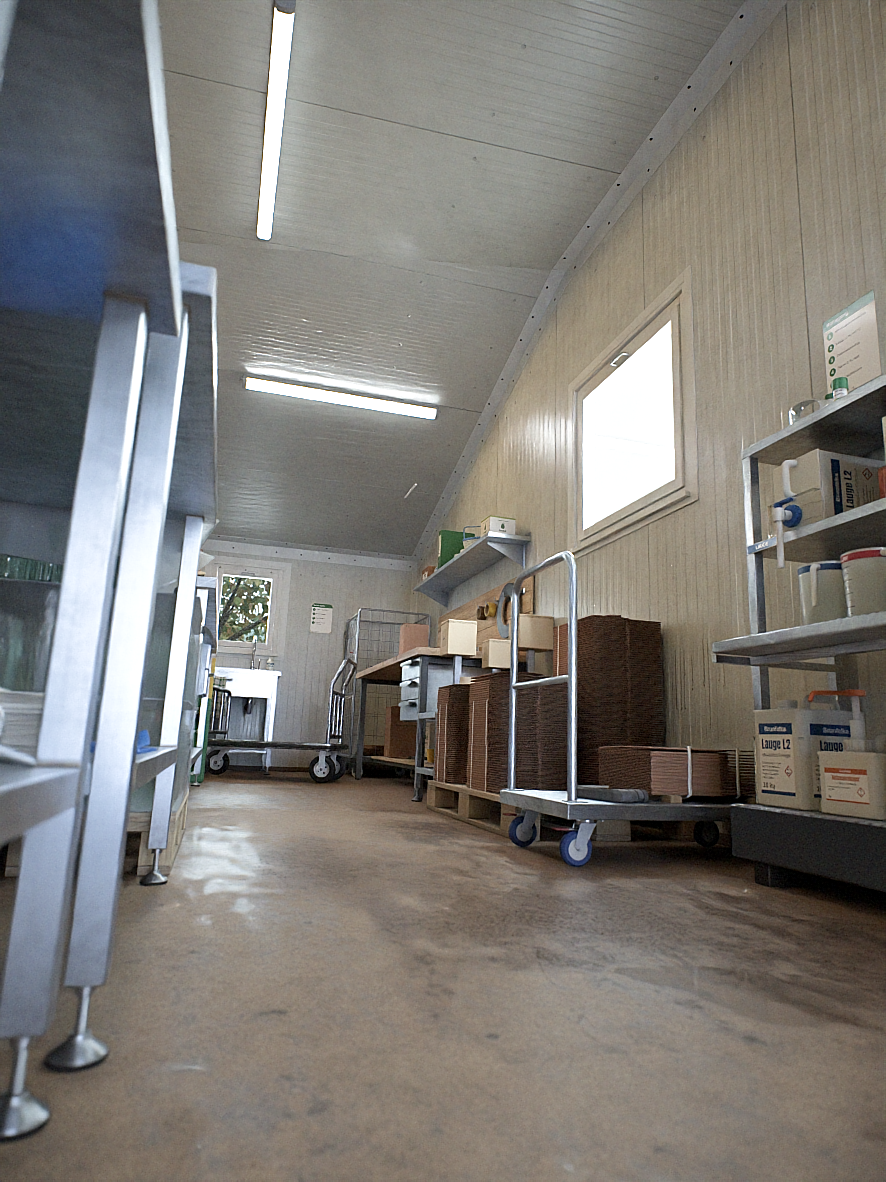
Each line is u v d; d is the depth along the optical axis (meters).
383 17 3.081
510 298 4.959
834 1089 0.770
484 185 4.034
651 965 1.188
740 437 2.934
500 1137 0.648
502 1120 0.678
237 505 6.871
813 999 1.054
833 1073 0.809
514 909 1.552
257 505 6.882
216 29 3.130
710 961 1.225
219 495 6.721
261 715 7.170
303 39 3.178
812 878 1.982
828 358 2.516
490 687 3.161
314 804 3.778
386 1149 0.622
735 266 3.069
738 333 3.007
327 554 7.648
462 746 3.558
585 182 4.019
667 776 2.318
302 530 7.285
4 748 0.567
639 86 3.420
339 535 7.395
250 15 3.068
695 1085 0.765
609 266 4.192
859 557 1.821
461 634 4.237
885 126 2.383
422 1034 0.869
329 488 6.709
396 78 3.371
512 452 5.432
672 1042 0.876
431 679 4.573
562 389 4.666
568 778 2.149
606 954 1.240
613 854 2.427
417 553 7.757
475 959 1.180
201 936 1.247
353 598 7.643
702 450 3.168
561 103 3.512
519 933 1.355
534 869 2.066
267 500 6.824
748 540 2.324
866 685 2.243
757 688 2.220
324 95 3.456
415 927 1.367
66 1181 0.560
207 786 4.727
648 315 3.705
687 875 2.073
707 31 3.155
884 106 2.395
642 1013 0.969
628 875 2.032
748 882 2.001
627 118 3.601
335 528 7.278
